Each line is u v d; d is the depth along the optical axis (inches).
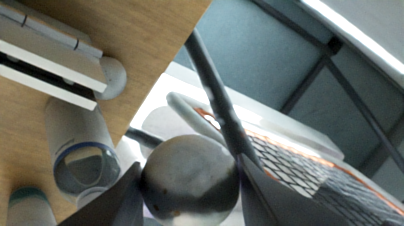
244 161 6.93
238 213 57.82
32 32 12.50
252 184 6.01
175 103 31.32
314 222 4.69
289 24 54.38
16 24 12.17
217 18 51.70
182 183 6.26
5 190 18.26
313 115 69.33
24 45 11.37
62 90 12.35
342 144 77.64
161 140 27.31
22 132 16.96
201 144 6.66
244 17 53.12
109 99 16.25
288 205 5.20
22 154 17.57
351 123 75.02
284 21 53.82
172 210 6.33
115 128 18.78
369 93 72.21
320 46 58.74
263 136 38.61
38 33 12.65
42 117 16.96
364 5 17.76
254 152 21.28
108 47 16.39
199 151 6.51
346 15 27.73
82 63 13.03
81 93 12.86
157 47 17.27
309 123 70.10
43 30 12.70
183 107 30.51
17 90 15.81
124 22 16.05
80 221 5.08
